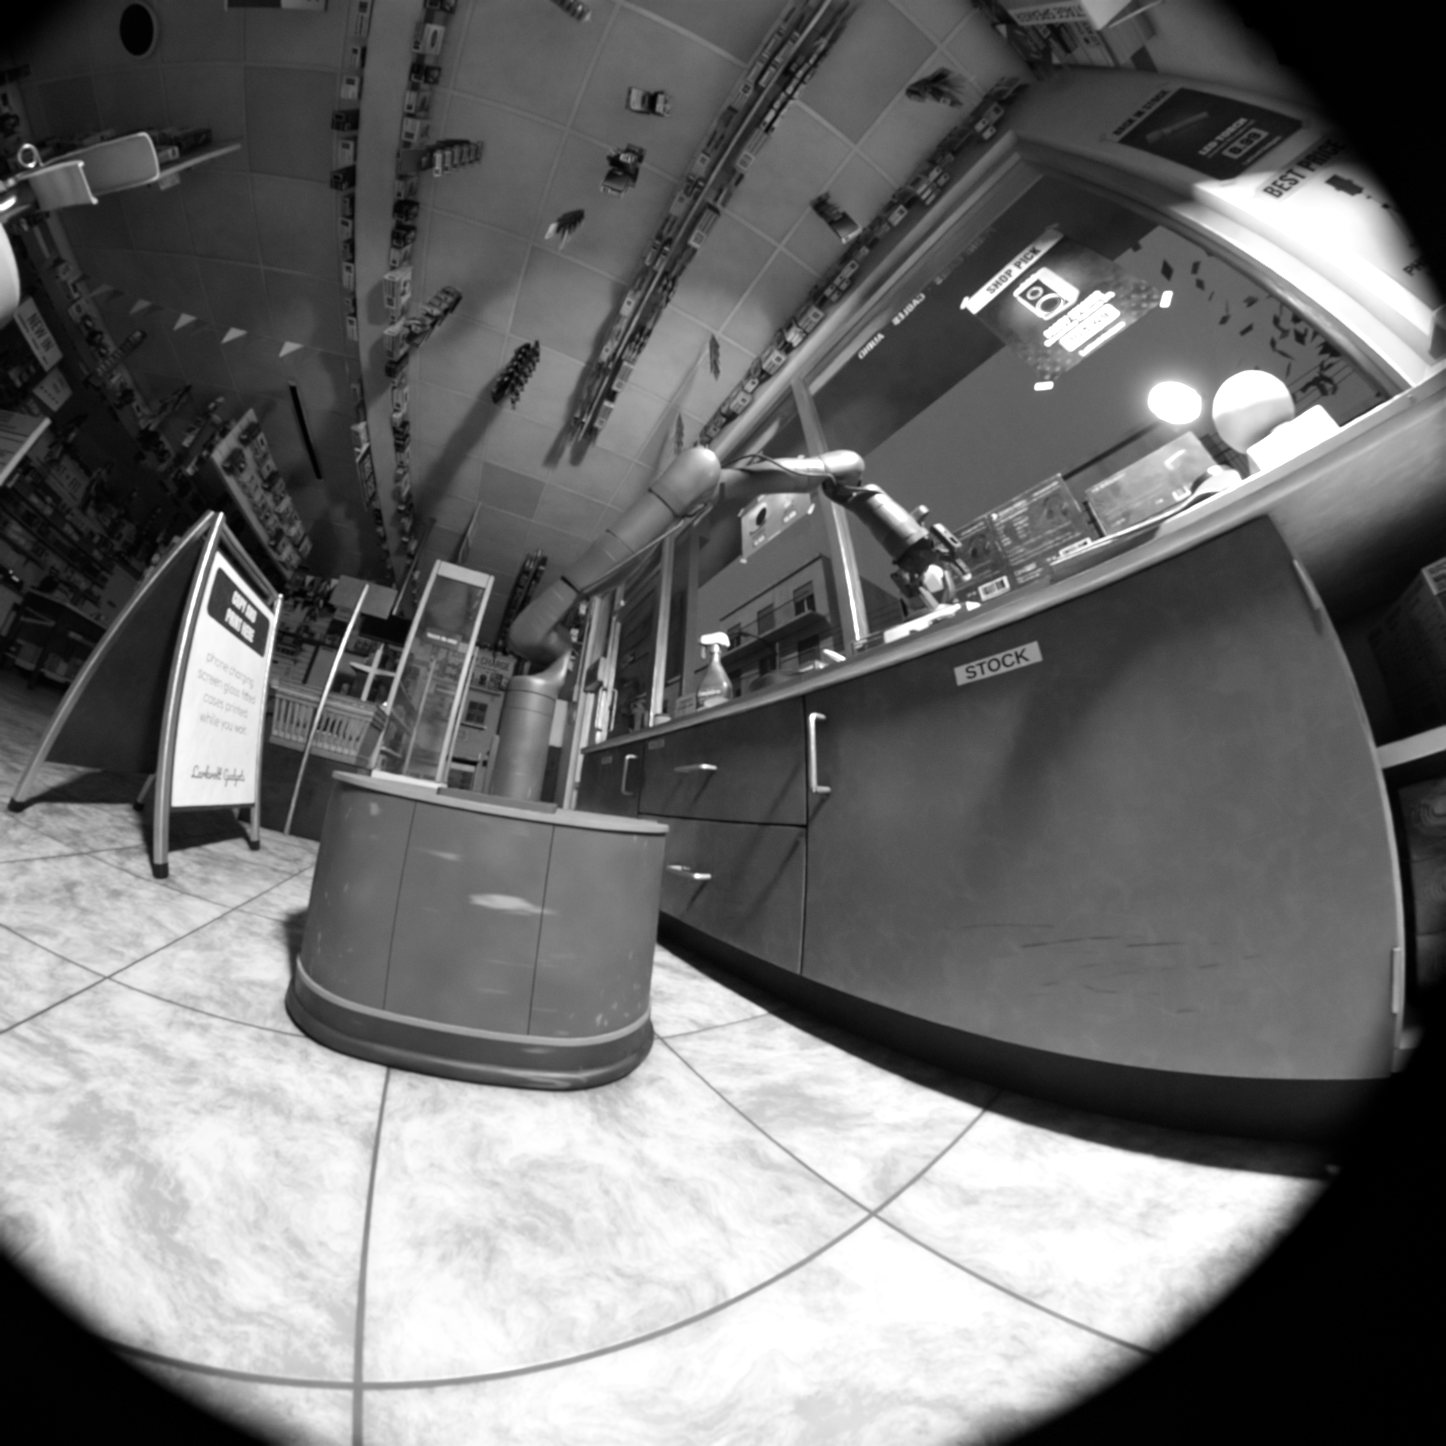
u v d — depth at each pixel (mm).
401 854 347
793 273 1601
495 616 5942
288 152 910
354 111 763
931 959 312
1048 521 602
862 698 516
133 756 601
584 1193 157
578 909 362
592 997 332
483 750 6378
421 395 2493
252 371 2117
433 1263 79
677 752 948
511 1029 299
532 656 668
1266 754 108
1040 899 243
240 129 706
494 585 5065
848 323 1551
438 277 1719
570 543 4100
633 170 1051
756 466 705
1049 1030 182
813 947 451
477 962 321
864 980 368
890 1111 227
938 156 843
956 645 403
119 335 1472
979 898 296
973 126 659
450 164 895
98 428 2212
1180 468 349
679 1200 155
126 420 2027
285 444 2851
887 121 833
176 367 1907
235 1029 211
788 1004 498
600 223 1480
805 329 1701
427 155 844
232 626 738
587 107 972
